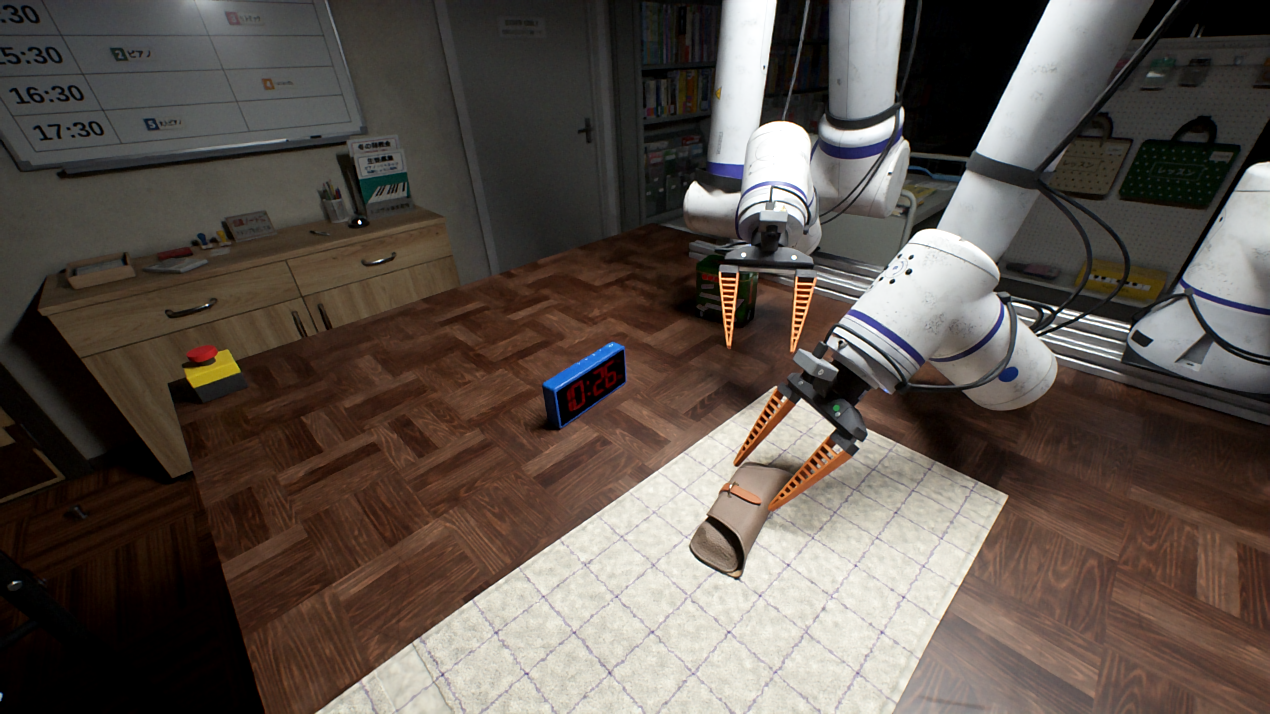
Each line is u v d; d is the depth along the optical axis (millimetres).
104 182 1748
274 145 1974
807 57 3816
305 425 772
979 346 524
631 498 618
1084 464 649
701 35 3101
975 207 592
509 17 2570
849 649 454
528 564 541
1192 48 2397
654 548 554
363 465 690
